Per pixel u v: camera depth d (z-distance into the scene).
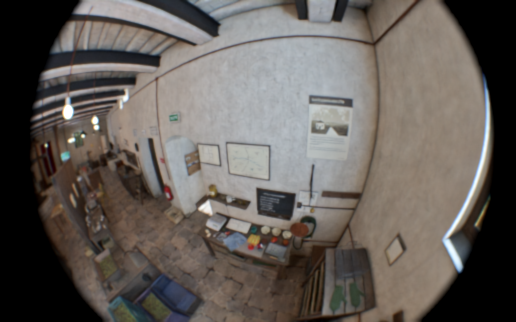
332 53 1.052
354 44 0.920
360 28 0.807
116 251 1.083
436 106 0.260
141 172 3.083
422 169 0.409
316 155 1.424
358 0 0.515
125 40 0.817
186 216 2.889
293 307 0.974
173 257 1.692
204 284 1.320
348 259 0.782
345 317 0.357
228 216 2.183
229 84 1.526
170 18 0.693
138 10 0.347
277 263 1.308
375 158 1.122
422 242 0.217
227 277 1.548
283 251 1.476
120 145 4.076
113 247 1.022
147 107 2.290
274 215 1.832
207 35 1.282
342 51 1.004
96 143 4.633
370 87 1.015
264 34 1.206
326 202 1.536
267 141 1.577
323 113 1.278
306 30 1.048
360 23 0.777
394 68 0.622
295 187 1.620
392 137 0.812
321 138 1.356
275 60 1.276
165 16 0.628
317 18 0.894
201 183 3.839
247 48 1.321
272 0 0.861
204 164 2.027
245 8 1.078
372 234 0.834
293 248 1.972
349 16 0.792
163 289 0.817
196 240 2.279
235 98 1.554
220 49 1.394
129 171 3.386
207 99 1.687
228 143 1.741
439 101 0.225
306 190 1.583
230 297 1.164
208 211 3.291
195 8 0.819
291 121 1.422
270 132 1.534
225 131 1.725
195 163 3.522
